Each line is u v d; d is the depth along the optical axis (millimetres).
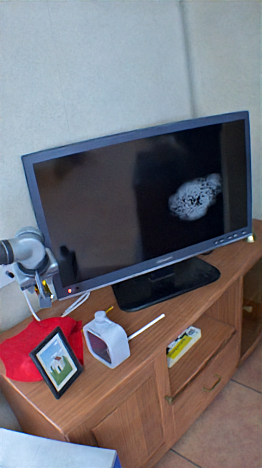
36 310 1248
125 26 1285
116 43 1272
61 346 903
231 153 1181
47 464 718
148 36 1383
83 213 1058
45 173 976
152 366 1006
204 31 1474
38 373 937
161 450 1177
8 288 1148
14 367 976
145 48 1385
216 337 1406
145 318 1118
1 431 810
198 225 1227
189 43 1552
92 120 1270
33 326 1143
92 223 1079
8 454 746
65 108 1176
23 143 1090
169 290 1209
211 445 1271
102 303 1221
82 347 1030
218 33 1434
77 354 1003
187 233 1221
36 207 999
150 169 1091
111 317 1145
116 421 937
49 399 861
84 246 1095
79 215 1055
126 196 1091
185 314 1107
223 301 1435
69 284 1119
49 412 822
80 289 1140
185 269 1312
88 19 1158
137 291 1230
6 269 1123
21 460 729
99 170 1032
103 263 1139
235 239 1313
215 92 1571
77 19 1126
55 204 1017
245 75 1437
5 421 1219
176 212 1177
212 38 1464
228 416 1385
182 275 1279
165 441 1184
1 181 1061
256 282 1641
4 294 1140
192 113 1694
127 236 1139
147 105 1459
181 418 1232
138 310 1151
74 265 1104
